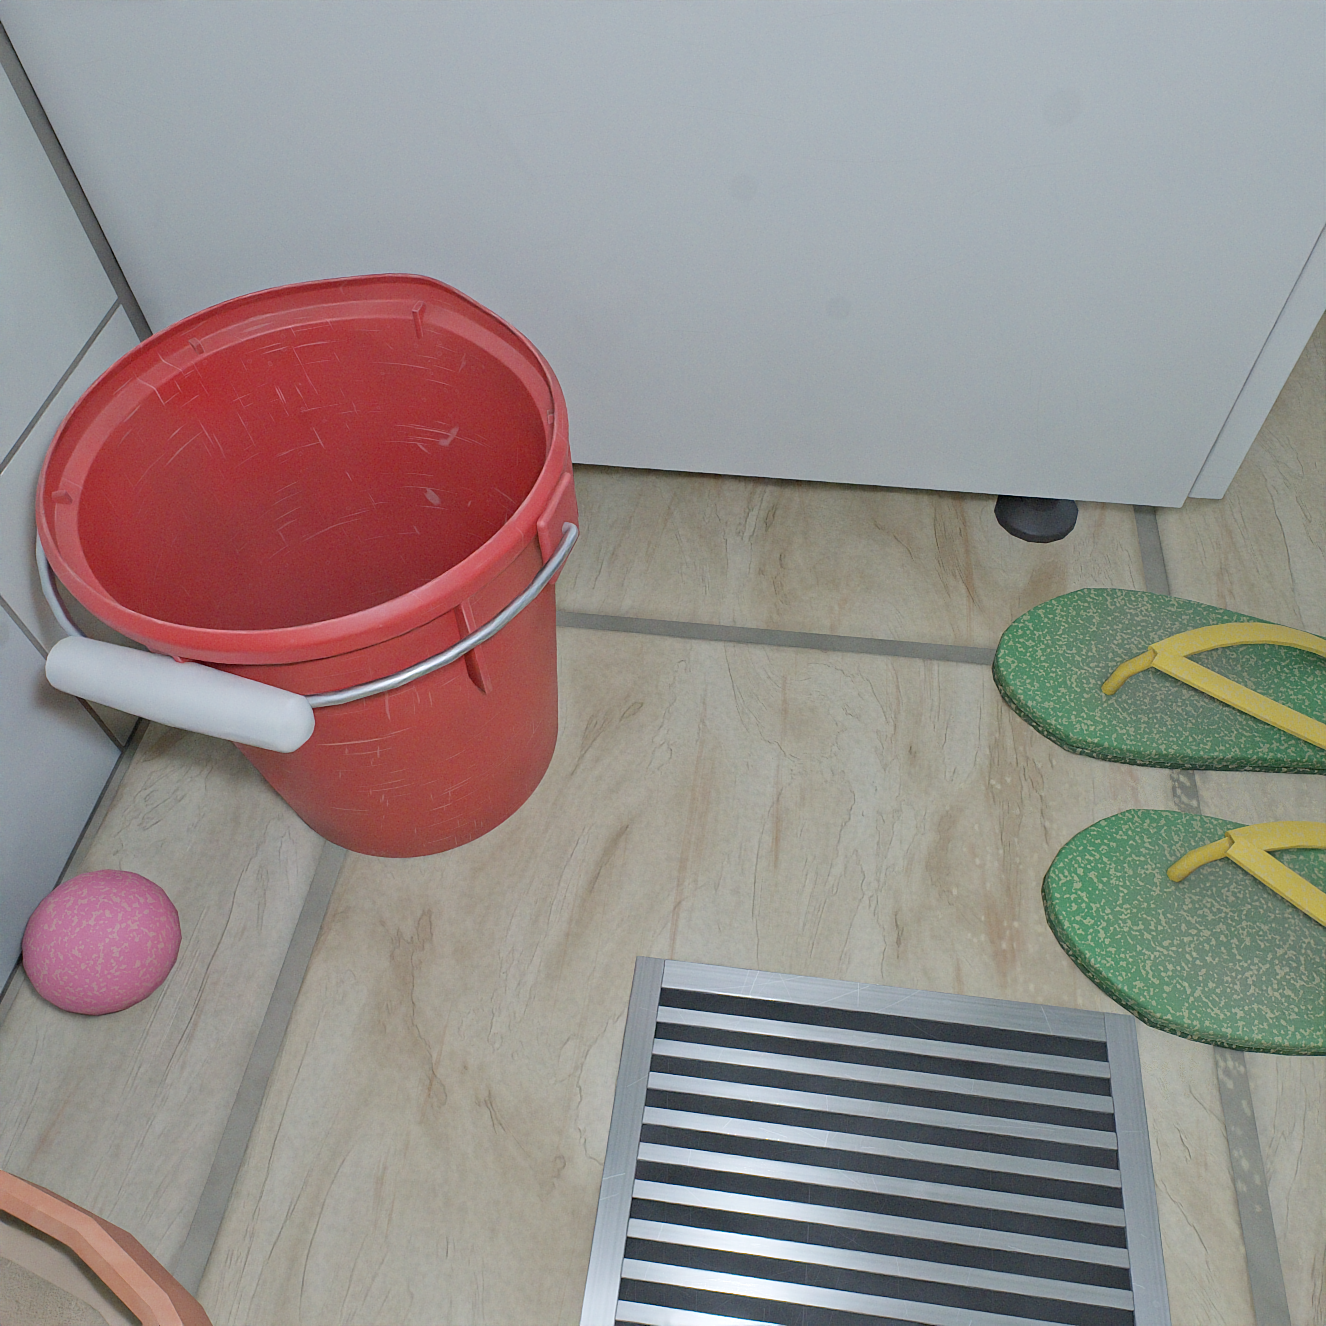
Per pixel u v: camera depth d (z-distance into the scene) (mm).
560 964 453
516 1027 437
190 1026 441
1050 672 515
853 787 498
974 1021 428
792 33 366
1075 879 452
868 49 367
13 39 404
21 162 417
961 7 353
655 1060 425
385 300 428
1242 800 488
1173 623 530
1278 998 421
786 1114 412
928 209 410
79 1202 403
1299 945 433
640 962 447
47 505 360
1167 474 497
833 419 497
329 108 409
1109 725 496
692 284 450
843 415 494
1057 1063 418
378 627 322
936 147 390
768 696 529
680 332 470
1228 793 490
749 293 449
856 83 376
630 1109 413
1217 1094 416
